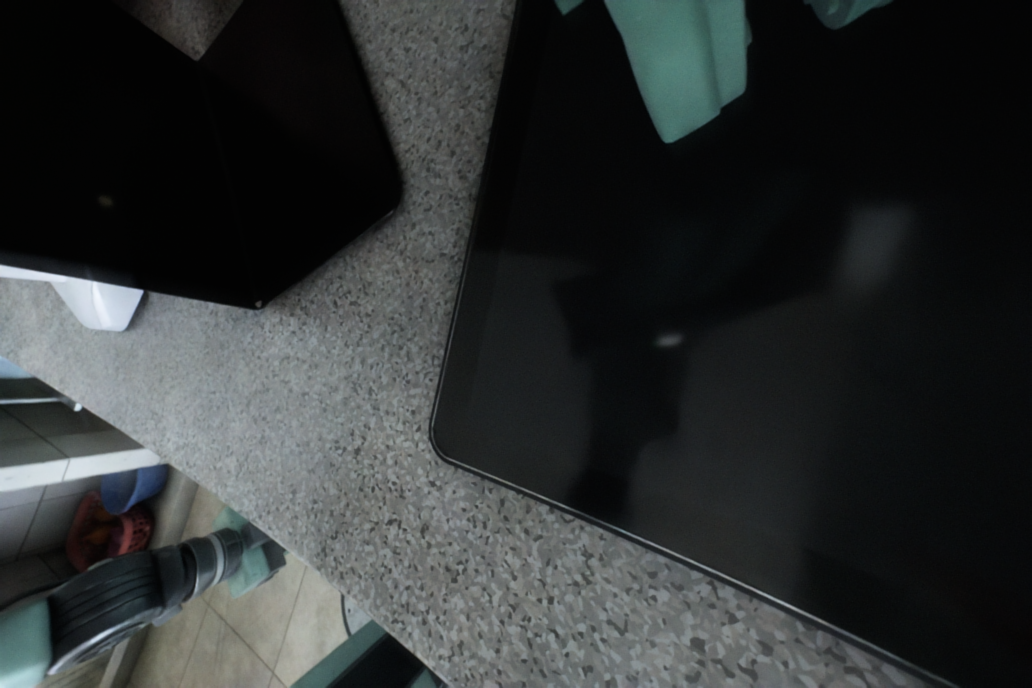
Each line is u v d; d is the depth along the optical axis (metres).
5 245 0.111
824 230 0.070
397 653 0.688
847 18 0.050
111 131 0.147
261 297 0.161
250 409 0.163
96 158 0.138
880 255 0.066
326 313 0.148
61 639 0.401
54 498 1.634
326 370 0.145
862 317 0.067
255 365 0.164
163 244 0.142
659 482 0.077
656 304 0.081
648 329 0.081
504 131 0.103
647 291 0.082
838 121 0.071
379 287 0.137
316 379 0.147
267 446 0.155
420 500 0.120
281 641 1.253
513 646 0.102
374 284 0.138
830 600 0.065
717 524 0.072
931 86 0.067
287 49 0.167
